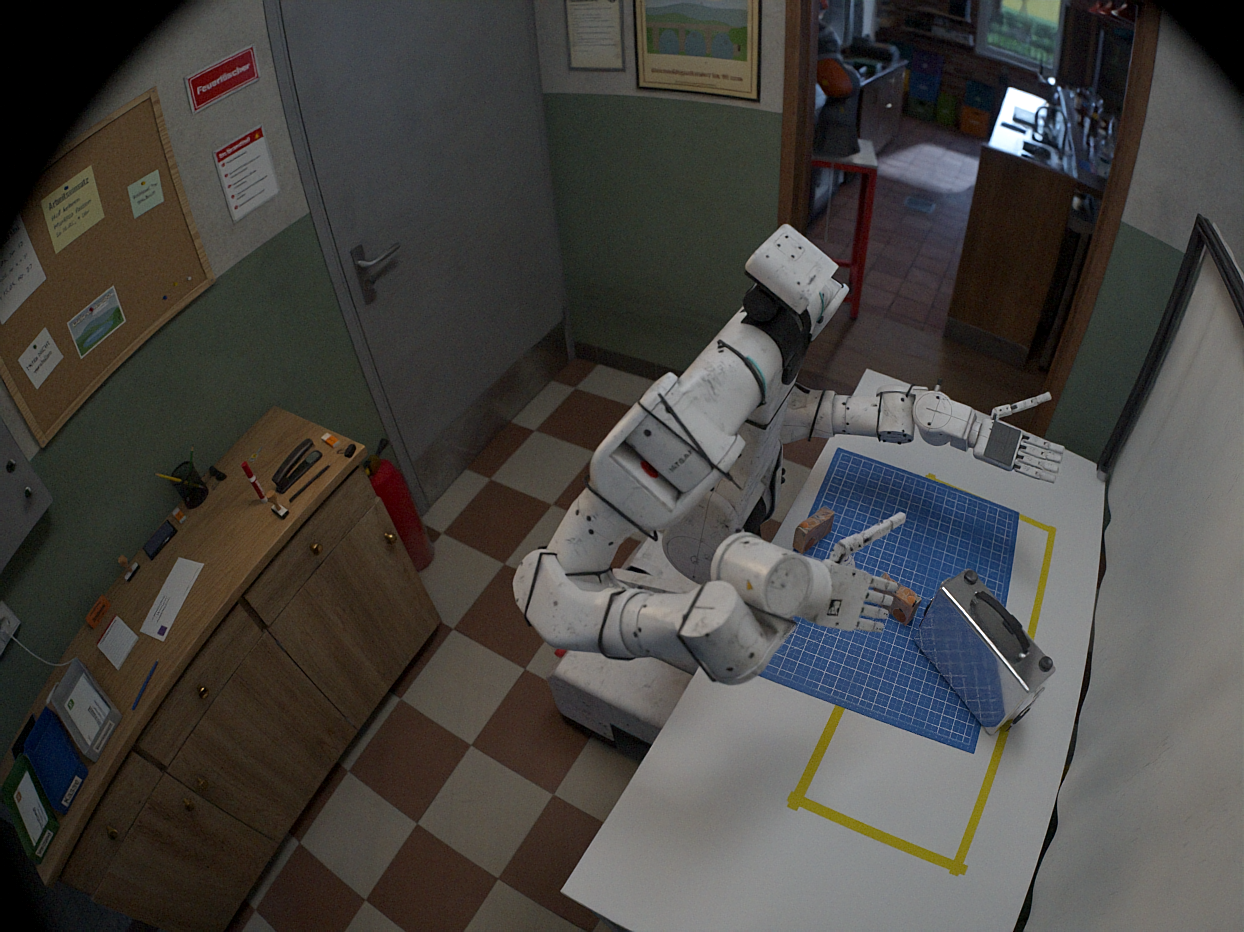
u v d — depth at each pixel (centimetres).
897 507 140.1
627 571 185.8
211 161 110.2
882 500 141.4
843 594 85.1
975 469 147.0
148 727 111.6
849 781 105.6
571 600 86.7
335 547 157.3
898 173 463.4
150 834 114.8
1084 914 68.5
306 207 145.6
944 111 572.2
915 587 127.8
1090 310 168.4
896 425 121.1
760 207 206.0
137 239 101.2
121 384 115.2
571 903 166.7
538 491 256.5
